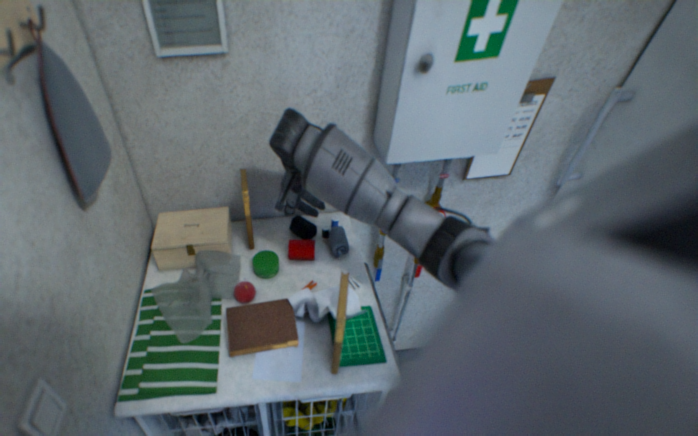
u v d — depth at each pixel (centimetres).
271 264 104.4
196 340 92.9
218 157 108.7
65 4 78.8
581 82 103.8
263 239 117.6
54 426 60.7
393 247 139.5
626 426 10.1
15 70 60.5
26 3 63.0
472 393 11.0
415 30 78.3
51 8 73.3
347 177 75.3
